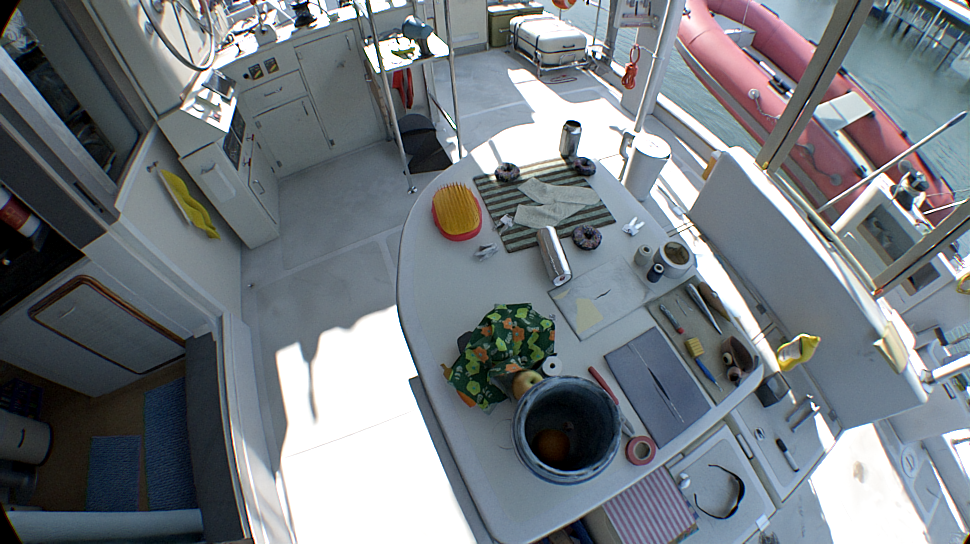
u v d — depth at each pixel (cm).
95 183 67.9
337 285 169.4
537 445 57.1
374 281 170.4
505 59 308.2
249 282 171.2
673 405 66.9
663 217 132.2
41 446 94.9
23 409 108.3
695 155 225.8
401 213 195.2
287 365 145.4
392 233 187.2
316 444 126.3
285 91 173.0
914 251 54.4
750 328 104.2
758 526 68.6
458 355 75.3
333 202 202.3
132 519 57.7
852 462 105.3
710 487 77.5
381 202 200.6
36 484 87.1
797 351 87.2
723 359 71.0
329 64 174.1
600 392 47.4
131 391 130.8
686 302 80.8
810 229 84.6
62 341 85.1
